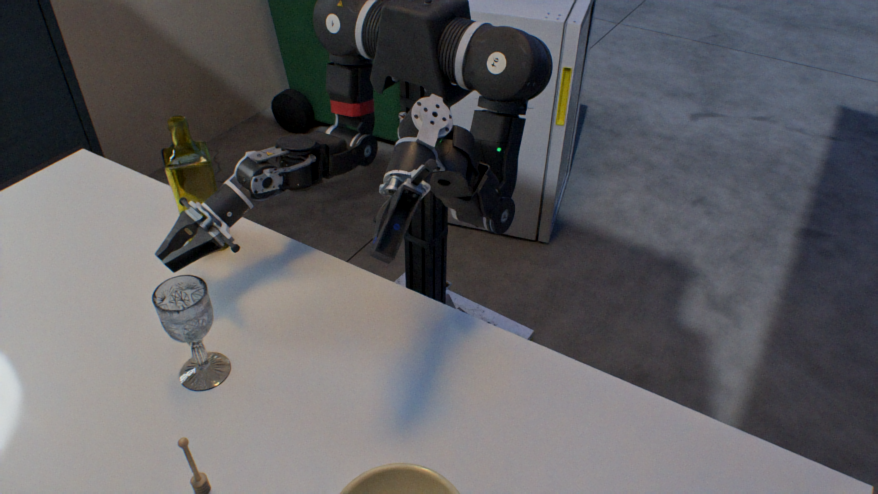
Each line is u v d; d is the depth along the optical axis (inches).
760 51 155.96
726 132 125.60
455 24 38.60
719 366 80.78
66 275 44.96
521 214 96.48
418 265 51.47
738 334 84.95
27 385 37.64
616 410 36.74
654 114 130.82
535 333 84.84
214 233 39.09
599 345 83.32
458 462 34.14
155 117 109.54
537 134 87.78
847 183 112.48
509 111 37.87
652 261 96.05
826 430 73.59
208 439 35.04
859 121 129.77
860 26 169.86
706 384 78.60
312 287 44.28
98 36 95.99
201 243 38.77
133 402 36.83
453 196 37.21
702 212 105.51
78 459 33.98
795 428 73.79
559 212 105.13
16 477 33.10
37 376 38.16
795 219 104.30
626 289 91.38
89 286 44.13
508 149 38.63
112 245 47.50
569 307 88.55
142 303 42.94
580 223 102.95
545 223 96.11
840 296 90.60
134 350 39.80
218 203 39.67
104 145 103.16
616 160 117.35
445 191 36.85
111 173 54.79
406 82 42.61
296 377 38.36
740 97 137.10
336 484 33.10
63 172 54.86
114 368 38.70
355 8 41.39
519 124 38.75
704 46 157.76
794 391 77.84
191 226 40.32
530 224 97.06
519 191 94.16
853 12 177.89
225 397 37.19
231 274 45.21
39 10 87.54
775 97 137.34
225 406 36.71
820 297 90.42
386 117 114.69
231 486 32.93
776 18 173.17
